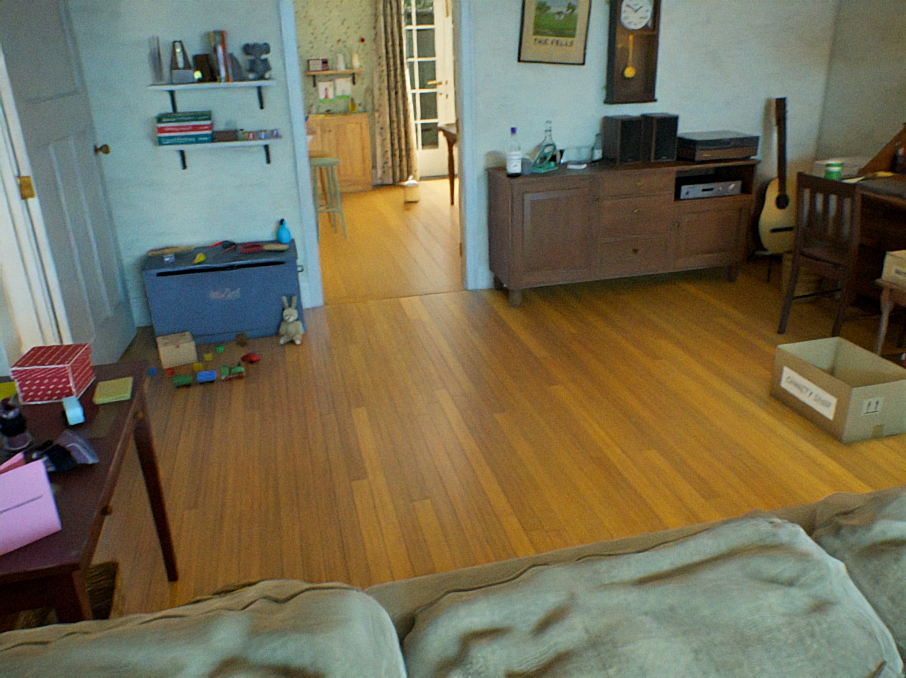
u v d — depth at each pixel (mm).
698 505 2557
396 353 3878
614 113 4626
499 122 4475
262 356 3899
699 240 4572
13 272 3105
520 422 3145
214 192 4230
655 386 3421
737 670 970
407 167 8397
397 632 1068
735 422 3085
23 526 1299
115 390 1857
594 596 1046
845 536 1146
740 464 2788
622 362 3680
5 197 2997
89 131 3745
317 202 5964
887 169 4081
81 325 3436
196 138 3889
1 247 3060
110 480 1521
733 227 4597
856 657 984
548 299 4588
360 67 7943
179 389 3557
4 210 3013
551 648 990
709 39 4601
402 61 7928
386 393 3444
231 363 3827
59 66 3444
